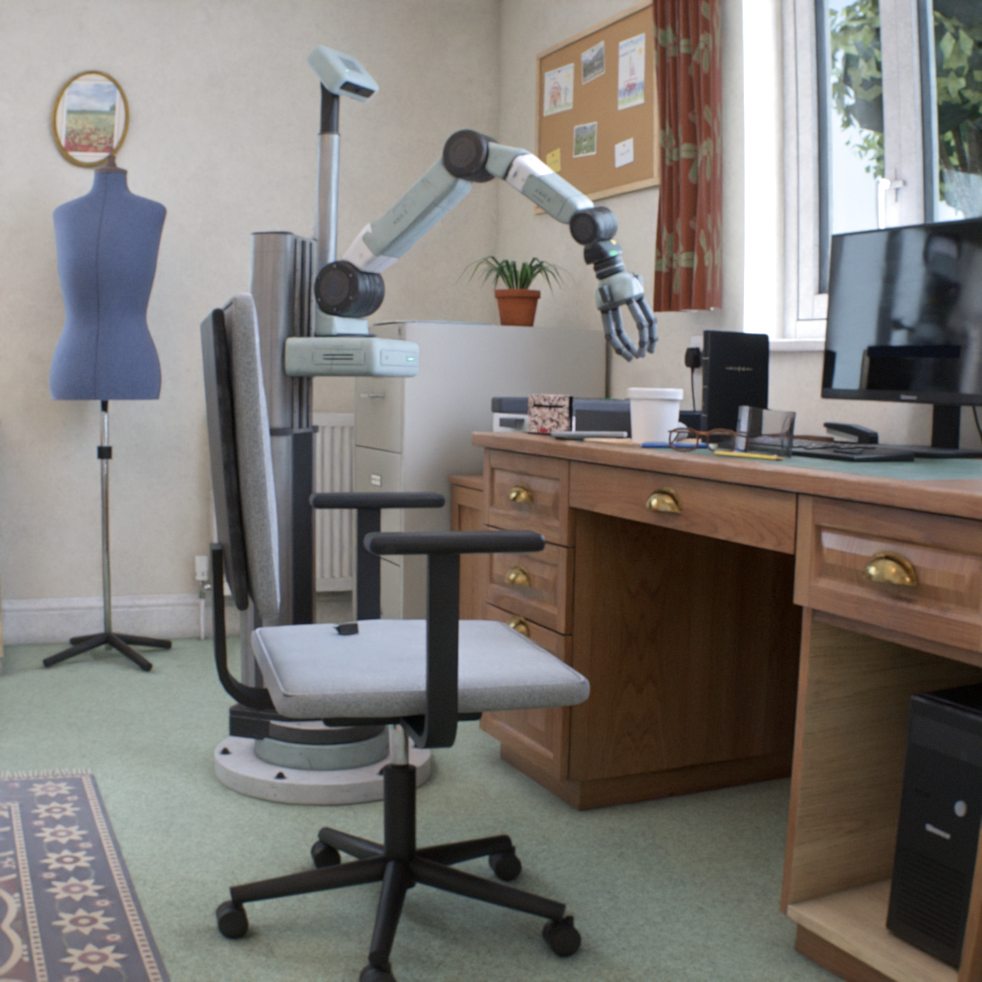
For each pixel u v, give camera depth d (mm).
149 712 3155
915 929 1609
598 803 2521
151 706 3215
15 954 1702
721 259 2992
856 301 2357
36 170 3788
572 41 3826
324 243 2774
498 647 1915
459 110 4351
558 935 1815
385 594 3629
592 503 2328
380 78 4224
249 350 1590
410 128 4285
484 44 4365
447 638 1619
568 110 3885
